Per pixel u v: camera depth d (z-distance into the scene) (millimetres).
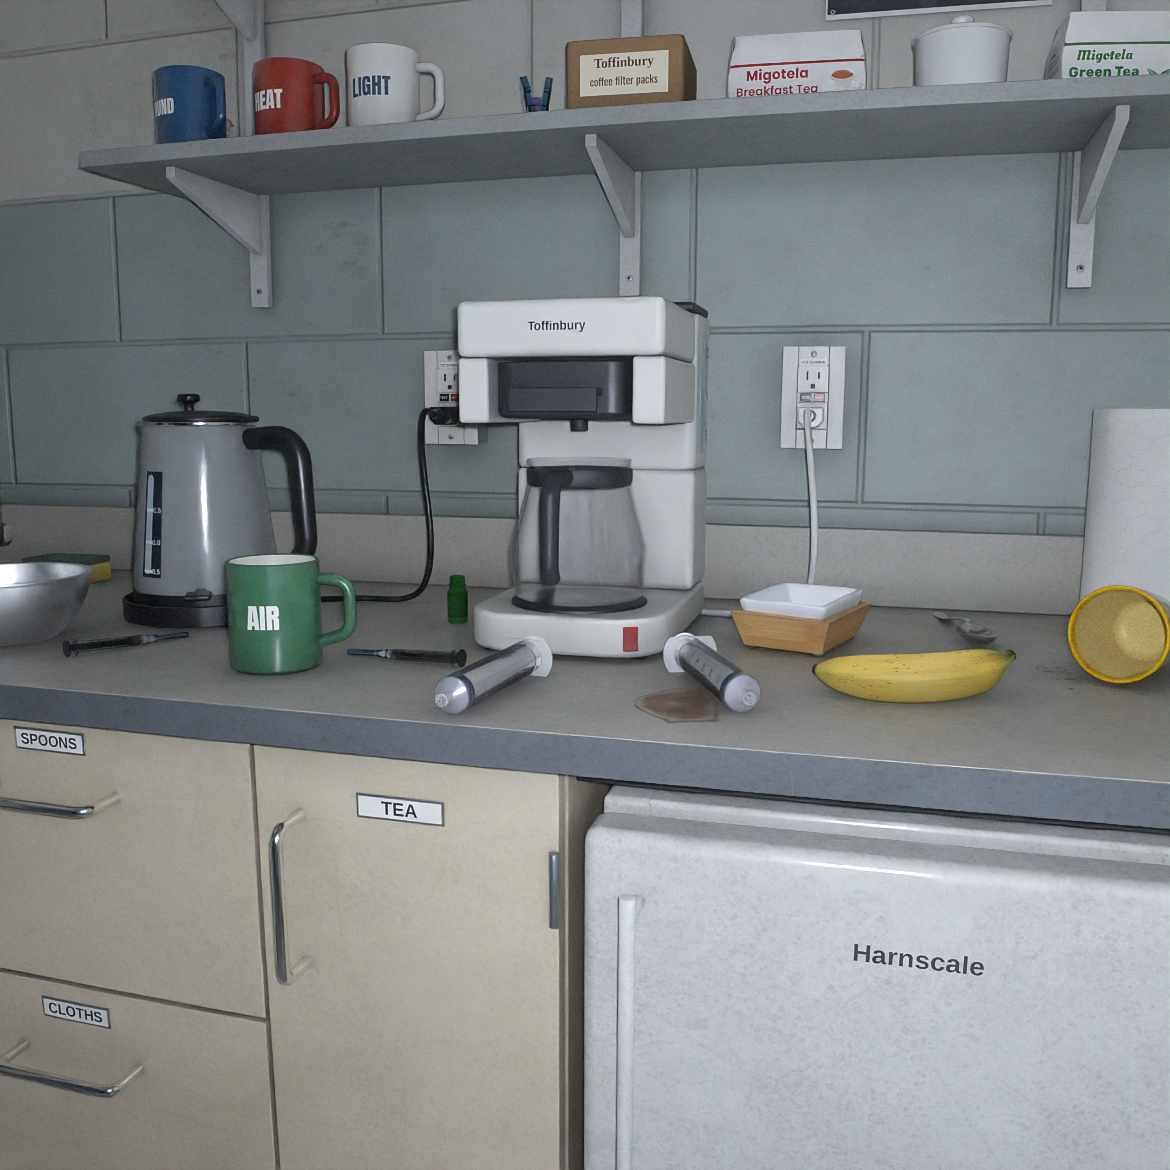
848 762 688
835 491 1248
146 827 887
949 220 1169
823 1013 757
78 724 849
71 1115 965
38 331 1507
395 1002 848
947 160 1159
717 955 771
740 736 734
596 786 883
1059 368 1163
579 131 1055
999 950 716
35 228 1482
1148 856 742
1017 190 1146
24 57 1444
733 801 832
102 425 1502
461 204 1313
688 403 1023
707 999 779
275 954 872
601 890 788
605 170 1109
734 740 725
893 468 1227
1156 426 985
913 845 755
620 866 780
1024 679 893
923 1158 754
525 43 1261
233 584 892
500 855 802
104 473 1514
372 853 831
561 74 1255
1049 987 711
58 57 1430
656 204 1250
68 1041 950
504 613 972
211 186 1263
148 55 1394
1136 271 1127
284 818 822
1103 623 935
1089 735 735
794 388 1200
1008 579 1189
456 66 1287
